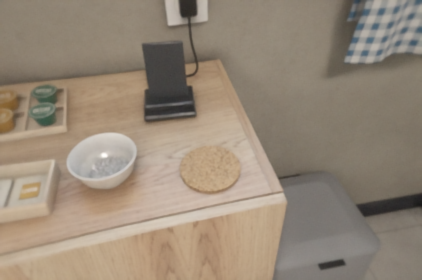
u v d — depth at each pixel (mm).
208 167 559
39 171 556
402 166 1329
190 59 808
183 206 513
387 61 957
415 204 1544
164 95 680
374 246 941
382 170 1319
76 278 521
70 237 486
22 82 759
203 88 729
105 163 566
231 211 507
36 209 495
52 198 518
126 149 567
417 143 1248
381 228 1486
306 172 1225
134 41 748
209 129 635
